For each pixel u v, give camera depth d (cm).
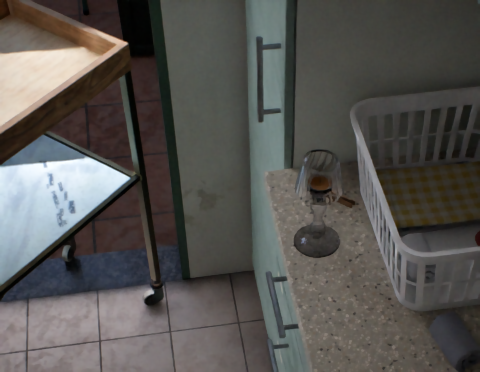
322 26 153.9
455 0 155.0
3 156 184.1
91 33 204.8
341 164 176.2
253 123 218.9
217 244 265.4
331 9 151.8
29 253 210.3
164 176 304.9
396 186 167.3
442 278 155.9
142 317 263.5
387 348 145.9
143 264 277.7
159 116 326.4
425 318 150.3
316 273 156.8
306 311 151.0
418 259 137.2
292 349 182.5
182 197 249.2
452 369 143.3
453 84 168.2
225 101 227.9
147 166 308.2
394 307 151.8
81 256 279.6
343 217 166.3
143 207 237.6
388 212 142.7
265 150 201.9
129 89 209.9
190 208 252.8
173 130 231.7
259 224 234.8
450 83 167.9
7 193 223.7
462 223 163.6
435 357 144.8
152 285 261.3
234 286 272.1
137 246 282.8
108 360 252.9
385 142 168.3
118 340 257.7
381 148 169.0
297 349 174.6
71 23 207.0
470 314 151.0
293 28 153.4
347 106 167.4
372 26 155.7
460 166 171.4
